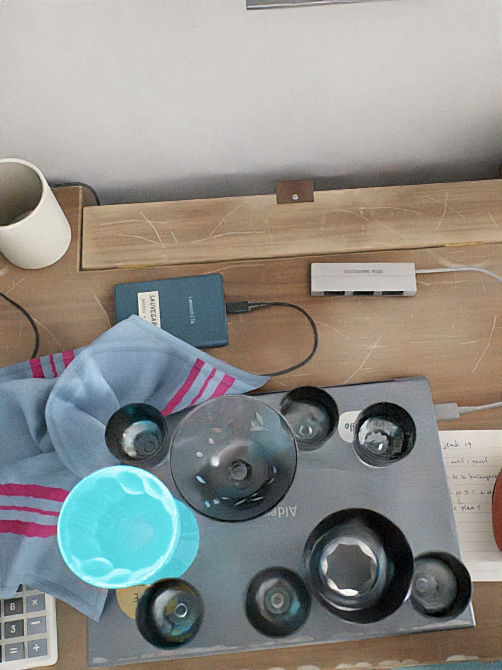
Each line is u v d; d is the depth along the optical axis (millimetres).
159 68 617
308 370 668
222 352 677
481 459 634
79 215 735
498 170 765
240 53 606
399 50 615
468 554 605
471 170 806
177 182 790
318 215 727
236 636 568
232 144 729
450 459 635
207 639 567
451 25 591
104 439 598
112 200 817
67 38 577
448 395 656
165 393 642
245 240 719
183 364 635
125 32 575
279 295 697
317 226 723
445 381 661
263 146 736
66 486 583
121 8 551
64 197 743
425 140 744
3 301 701
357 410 632
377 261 708
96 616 569
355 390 639
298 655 580
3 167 658
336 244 715
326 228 722
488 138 748
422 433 623
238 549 592
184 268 710
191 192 812
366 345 676
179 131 703
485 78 657
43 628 579
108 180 778
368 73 640
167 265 718
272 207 732
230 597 578
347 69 633
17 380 623
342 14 571
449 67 640
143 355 641
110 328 666
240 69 625
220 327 672
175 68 618
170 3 550
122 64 609
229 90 650
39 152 721
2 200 695
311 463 616
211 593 580
